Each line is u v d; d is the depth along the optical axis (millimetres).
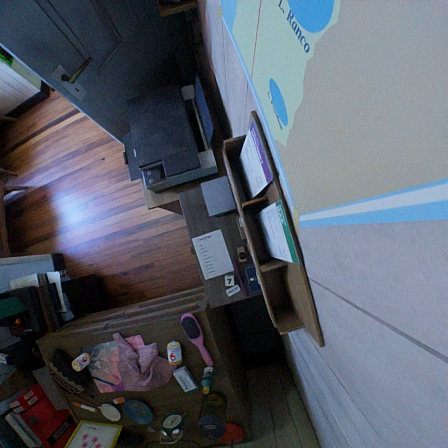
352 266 158
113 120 903
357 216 132
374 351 144
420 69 54
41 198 1497
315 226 216
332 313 229
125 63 763
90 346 711
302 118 167
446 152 57
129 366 682
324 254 212
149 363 669
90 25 511
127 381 699
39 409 651
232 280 642
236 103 446
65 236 1477
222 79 528
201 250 677
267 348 1139
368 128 96
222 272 673
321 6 86
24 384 725
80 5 426
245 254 618
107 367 706
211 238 680
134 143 738
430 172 67
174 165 732
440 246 71
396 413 114
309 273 283
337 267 187
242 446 706
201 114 739
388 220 102
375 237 119
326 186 164
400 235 97
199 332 699
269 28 157
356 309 166
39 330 803
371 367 152
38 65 436
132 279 1459
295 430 726
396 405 114
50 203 1495
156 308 886
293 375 1011
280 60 164
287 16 122
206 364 711
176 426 602
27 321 800
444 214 65
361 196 121
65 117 1543
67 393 694
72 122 1539
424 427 80
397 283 106
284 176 269
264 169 315
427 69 52
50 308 938
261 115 283
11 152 1530
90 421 679
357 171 118
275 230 355
